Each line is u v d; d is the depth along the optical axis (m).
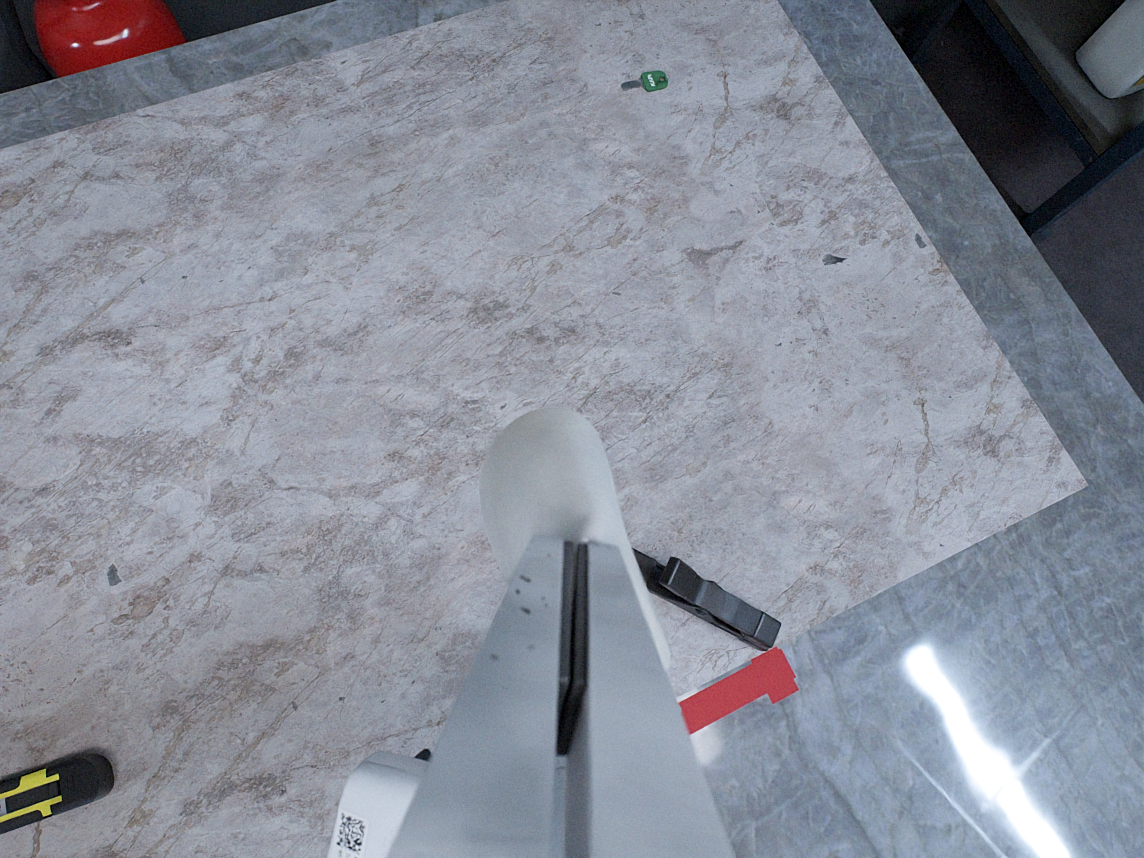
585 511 0.155
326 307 0.667
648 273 0.705
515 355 0.670
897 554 0.649
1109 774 0.615
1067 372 0.717
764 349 0.693
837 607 0.631
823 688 0.614
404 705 0.581
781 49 0.792
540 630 0.119
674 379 0.677
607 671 0.114
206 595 0.591
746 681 0.610
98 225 0.670
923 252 0.737
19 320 0.640
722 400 0.675
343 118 0.723
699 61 0.779
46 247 0.660
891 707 0.615
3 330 0.636
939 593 0.645
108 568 0.590
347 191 0.701
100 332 0.643
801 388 0.685
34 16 0.794
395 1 0.770
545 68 0.760
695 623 0.617
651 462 0.653
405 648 0.592
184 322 0.652
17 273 0.651
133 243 0.668
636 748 0.104
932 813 0.595
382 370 0.655
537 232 0.707
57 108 0.702
